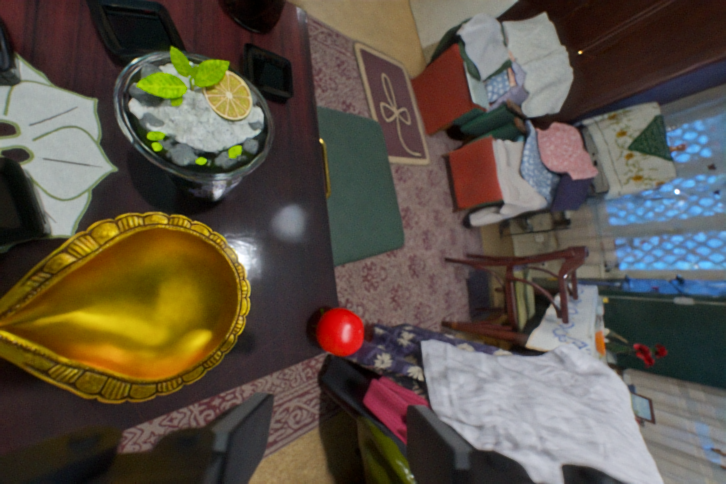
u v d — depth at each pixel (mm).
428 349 681
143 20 199
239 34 273
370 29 1434
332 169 554
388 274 1206
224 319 133
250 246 254
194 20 241
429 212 1527
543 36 1344
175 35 210
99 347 98
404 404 521
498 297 2149
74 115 171
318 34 1128
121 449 513
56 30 168
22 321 82
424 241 1446
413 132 1538
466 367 572
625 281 1707
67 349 88
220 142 136
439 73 1460
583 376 501
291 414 798
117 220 102
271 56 277
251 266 252
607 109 1588
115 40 180
